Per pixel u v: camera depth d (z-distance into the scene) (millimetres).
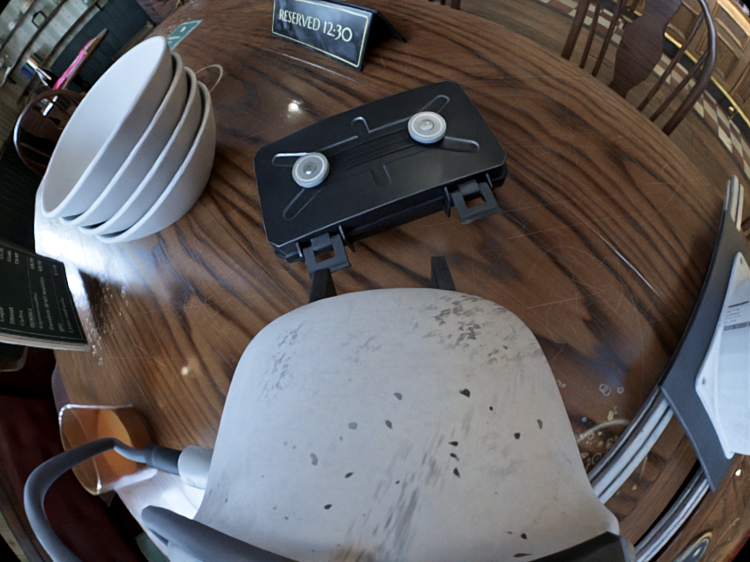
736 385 78
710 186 157
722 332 107
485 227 188
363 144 174
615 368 153
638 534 108
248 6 319
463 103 169
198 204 231
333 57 241
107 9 1110
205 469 50
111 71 146
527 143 196
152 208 161
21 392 377
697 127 846
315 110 231
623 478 116
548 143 193
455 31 233
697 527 76
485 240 186
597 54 1029
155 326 214
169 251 227
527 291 175
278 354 52
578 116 194
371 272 193
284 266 204
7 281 133
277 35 270
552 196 185
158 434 193
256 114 243
